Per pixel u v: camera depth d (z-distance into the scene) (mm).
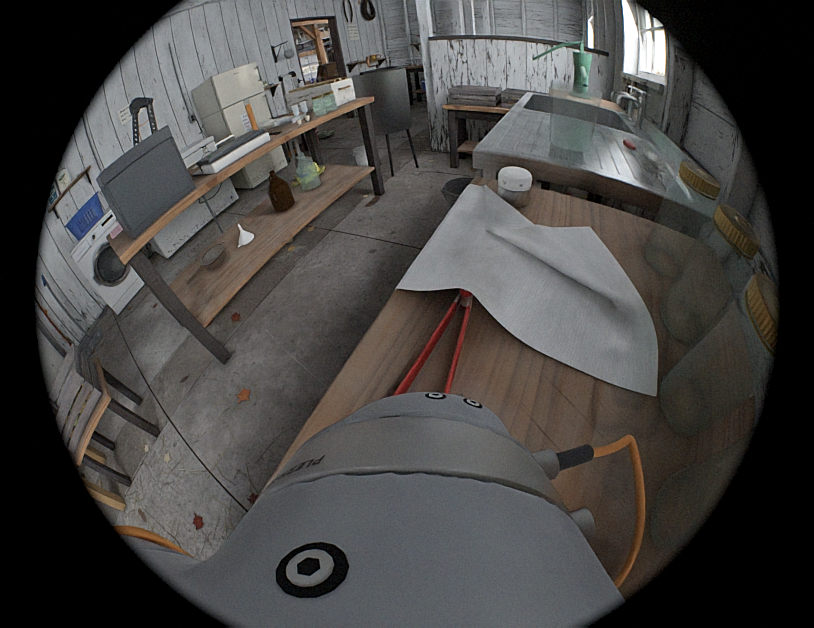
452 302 349
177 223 2198
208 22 1682
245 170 2735
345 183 1967
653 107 847
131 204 705
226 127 2332
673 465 167
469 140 2644
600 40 1658
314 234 2063
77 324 1477
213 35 1877
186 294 1366
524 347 295
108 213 1476
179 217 2199
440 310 343
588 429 222
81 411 627
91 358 1472
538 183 2260
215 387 1253
